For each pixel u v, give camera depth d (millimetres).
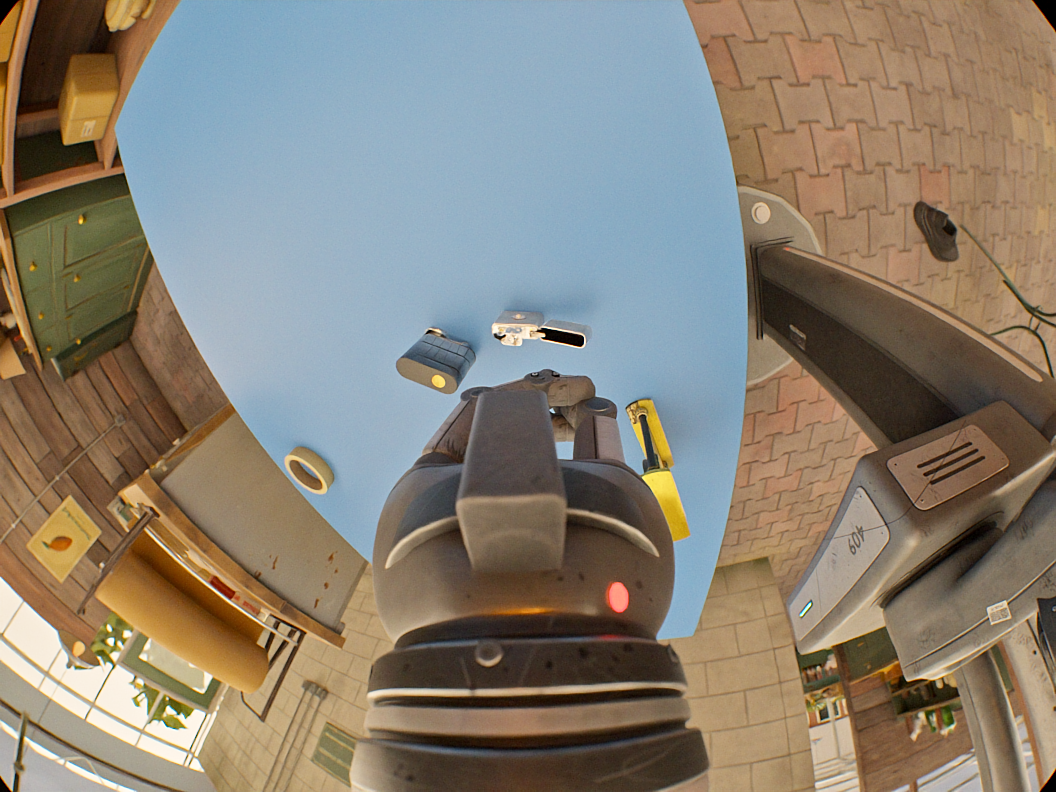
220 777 823
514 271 268
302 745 1237
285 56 154
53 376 827
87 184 339
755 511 1363
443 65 170
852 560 154
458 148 213
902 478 121
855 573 148
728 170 186
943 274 540
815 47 343
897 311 227
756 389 1008
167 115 168
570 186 220
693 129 175
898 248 582
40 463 660
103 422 1248
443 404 366
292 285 306
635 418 328
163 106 158
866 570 136
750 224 540
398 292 295
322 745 1250
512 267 267
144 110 153
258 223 264
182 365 1533
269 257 288
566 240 246
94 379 1194
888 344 249
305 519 781
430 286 288
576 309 279
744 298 242
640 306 267
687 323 267
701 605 589
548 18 140
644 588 52
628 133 188
